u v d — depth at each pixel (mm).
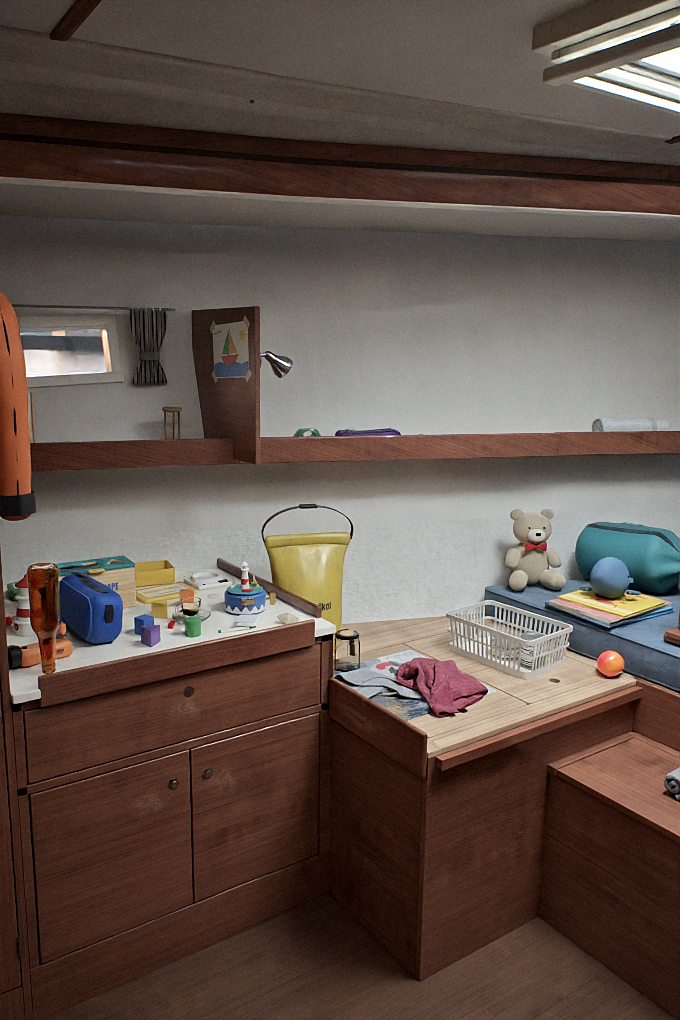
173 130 1815
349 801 2013
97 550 2359
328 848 2105
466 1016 1753
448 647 2345
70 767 1668
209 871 1906
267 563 2509
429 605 2615
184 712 1797
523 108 1894
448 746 1768
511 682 2106
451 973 1872
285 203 2089
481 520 2698
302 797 2027
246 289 2514
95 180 1778
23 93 1692
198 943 1923
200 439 2267
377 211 2221
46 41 1568
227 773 1888
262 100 1836
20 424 1548
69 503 2334
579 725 2024
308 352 2550
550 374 2750
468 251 2720
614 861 1847
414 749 1752
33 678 1644
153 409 2404
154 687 1745
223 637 1888
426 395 2640
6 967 1662
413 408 2625
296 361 2539
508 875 1964
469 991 1821
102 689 1665
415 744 1747
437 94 1825
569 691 2055
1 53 1608
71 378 2324
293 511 2538
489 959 1917
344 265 2602
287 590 2242
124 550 2384
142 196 1985
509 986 1837
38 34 1555
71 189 1892
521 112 1920
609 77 1579
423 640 2398
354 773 1982
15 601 2129
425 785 1756
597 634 2241
